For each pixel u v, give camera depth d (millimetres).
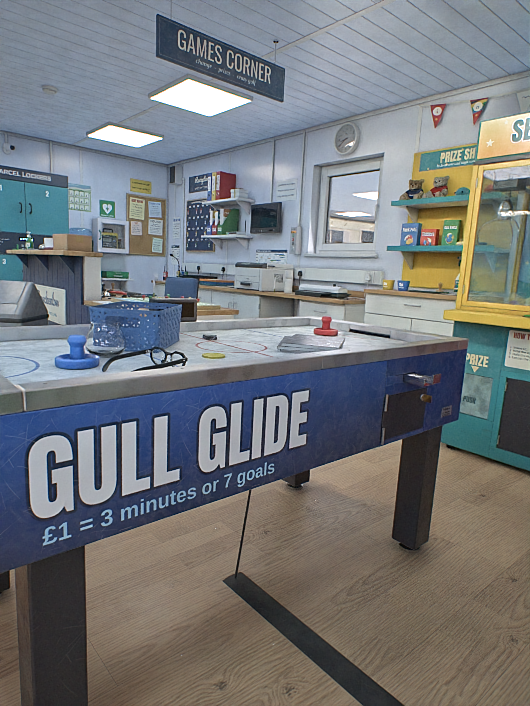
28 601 828
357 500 2150
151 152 5810
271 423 1108
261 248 5155
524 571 1685
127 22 2701
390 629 1375
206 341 1542
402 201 3528
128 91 3782
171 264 6610
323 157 4395
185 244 6301
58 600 859
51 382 795
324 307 3912
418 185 3546
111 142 5424
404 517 1743
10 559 772
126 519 899
